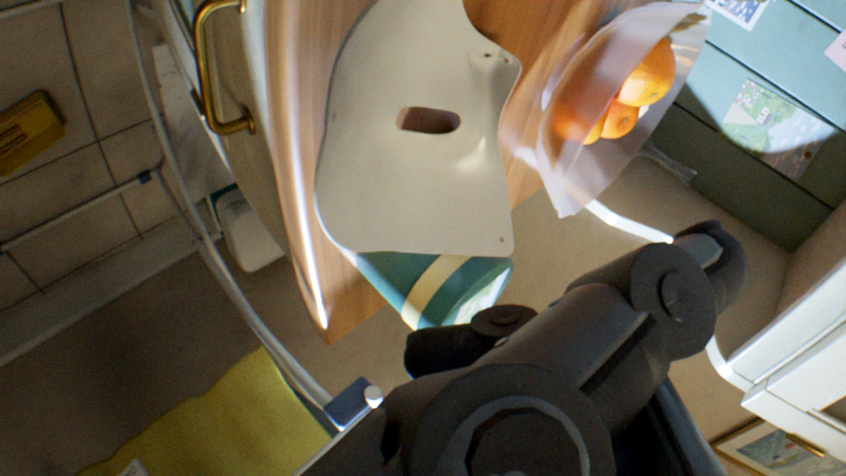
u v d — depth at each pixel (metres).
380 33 0.180
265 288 0.861
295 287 0.915
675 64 0.413
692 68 0.576
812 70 0.513
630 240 0.763
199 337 0.654
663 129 0.623
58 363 0.335
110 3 0.450
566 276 0.871
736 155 0.590
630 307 0.057
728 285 0.075
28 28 0.289
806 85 0.522
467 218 0.255
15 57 0.276
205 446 0.213
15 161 0.297
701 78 0.575
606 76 0.398
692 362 0.812
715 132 0.593
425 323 0.254
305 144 0.180
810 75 0.516
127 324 0.533
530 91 0.374
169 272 0.706
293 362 0.326
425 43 0.218
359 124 0.179
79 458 0.254
